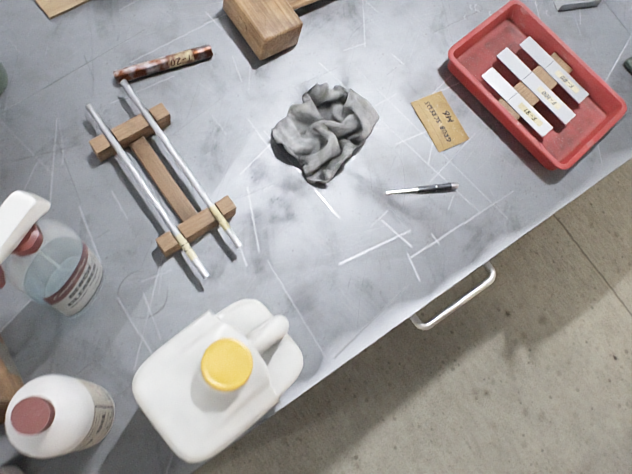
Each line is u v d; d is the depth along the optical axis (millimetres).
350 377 1660
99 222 832
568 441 1704
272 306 835
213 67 938
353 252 880
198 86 923
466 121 983
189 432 564
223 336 580
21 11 914
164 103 905
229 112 918
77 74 896
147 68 898
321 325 838
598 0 1090
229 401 564
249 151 903
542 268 1862
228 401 564
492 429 1680
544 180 972
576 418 1729
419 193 928
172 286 821
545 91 993
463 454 1645
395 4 1034
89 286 735
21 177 834
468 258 907
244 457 1552
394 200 917
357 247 883
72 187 842
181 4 964
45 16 918
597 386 1770
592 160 1000
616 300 1869
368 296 862
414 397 1672
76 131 868
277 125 919
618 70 1069
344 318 847
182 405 565
